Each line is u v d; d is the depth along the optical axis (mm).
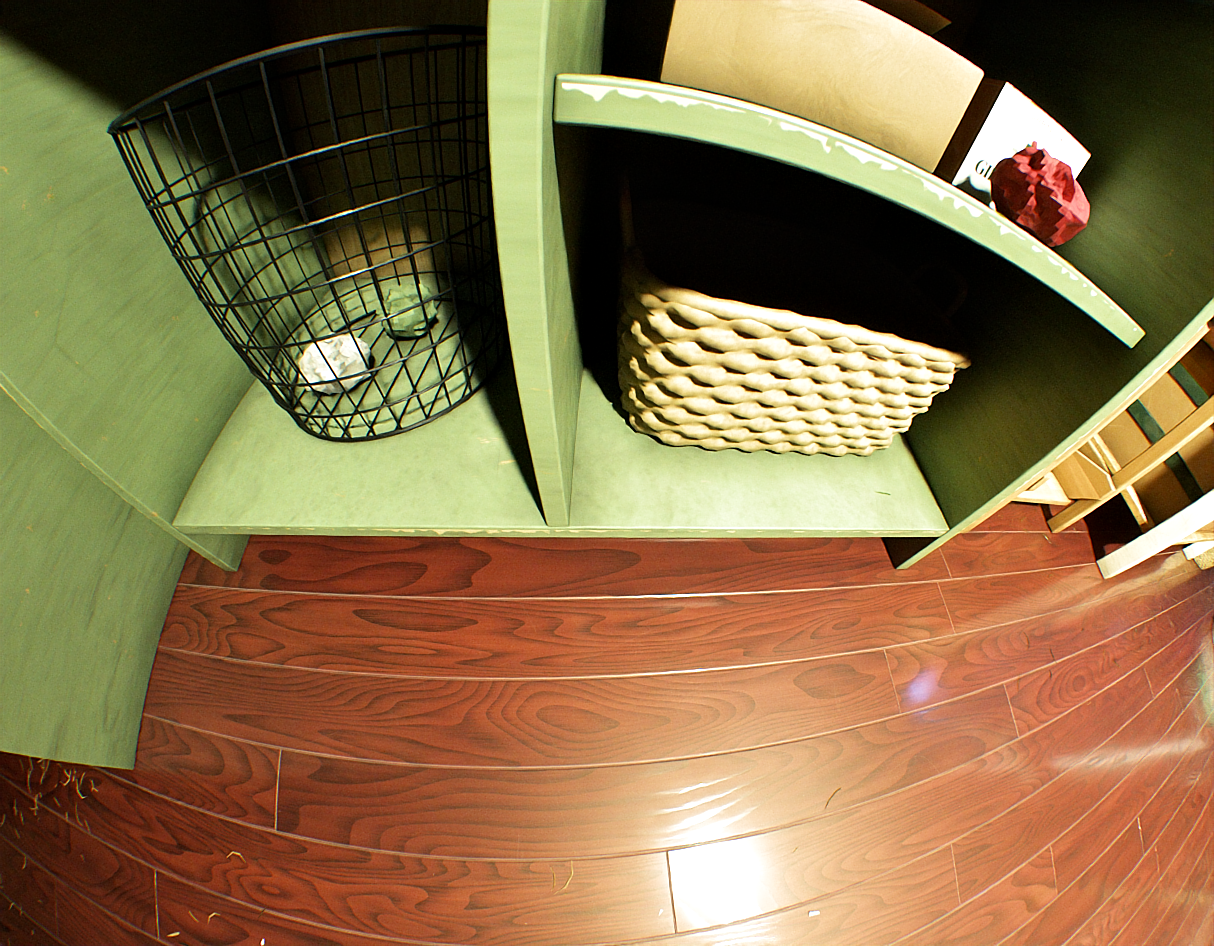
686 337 256
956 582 497
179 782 167
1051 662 463
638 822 286
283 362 317
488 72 65
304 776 226
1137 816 344
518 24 55
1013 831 324
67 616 107
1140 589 632
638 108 94
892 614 447
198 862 140
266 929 139
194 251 166
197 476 227
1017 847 314
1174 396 461
